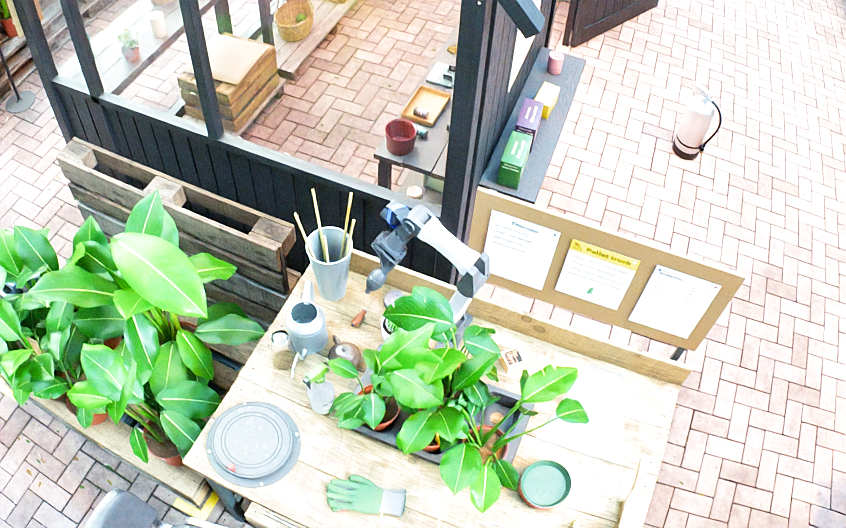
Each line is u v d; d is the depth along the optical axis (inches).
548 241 77.38
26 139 165.77
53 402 109.77
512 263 82.90
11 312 102.85
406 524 73.02
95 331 100.56
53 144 164.18
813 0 212.56
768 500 96.66
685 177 152.63
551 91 114.49
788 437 104.67
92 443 110.25
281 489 76.38
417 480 77.01
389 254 84.24
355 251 95.79
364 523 73.24
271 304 114.94
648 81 177.41
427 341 71.76
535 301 130.86
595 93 173.97
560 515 72.55
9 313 102.85
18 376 92.89
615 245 73.06
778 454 102.67
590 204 147.69
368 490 75.62
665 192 149.47
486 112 90.16
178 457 97.87
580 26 181.52
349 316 93.85
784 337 120.27
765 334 121.34
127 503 76.22
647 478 74.74
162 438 99.92
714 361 118.41
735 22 199.19
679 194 149.16
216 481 77.06
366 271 97.35
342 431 81.87
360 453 79.73
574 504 73.40
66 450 108.84
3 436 109.57
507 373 86.88
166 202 108.77
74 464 107.01
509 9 68.07
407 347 72.81
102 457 108.43
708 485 100.66
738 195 147.96
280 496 75.73
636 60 183.85
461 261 77.52
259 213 107.01
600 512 72.27
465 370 71.69
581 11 177.39
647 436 78.89
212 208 111.90
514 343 90.05
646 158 157.15
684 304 73.90
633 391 83.71
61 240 142.86
